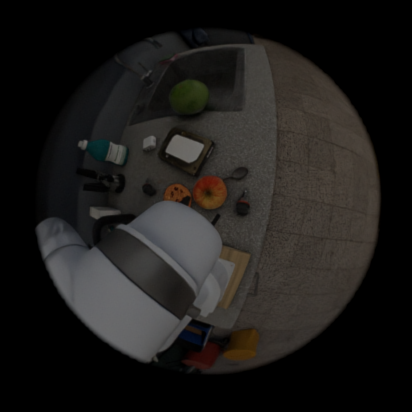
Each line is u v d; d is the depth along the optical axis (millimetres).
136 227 91
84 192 414
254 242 335
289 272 1061
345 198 885
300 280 1011
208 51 397
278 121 1129
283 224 1112
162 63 483
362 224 764
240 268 326
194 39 572
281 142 1126
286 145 1110
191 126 403
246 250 340
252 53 329
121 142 521
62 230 53
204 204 310
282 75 1063
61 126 221
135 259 61
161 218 102
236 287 327
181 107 330
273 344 967
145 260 63
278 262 1106
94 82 257
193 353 873
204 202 309
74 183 361
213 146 368
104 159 399
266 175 330
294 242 1068
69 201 347
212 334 1270
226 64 479
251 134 343
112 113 438
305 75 932
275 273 1107
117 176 476
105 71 266
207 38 530
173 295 62
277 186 1140
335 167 929
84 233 423
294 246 1066
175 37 452
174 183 414
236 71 353
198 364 680
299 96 1021
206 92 315
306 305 936
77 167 345
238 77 351
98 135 415
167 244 87
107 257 59
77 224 389
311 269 982
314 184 1019
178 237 94
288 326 962
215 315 358
